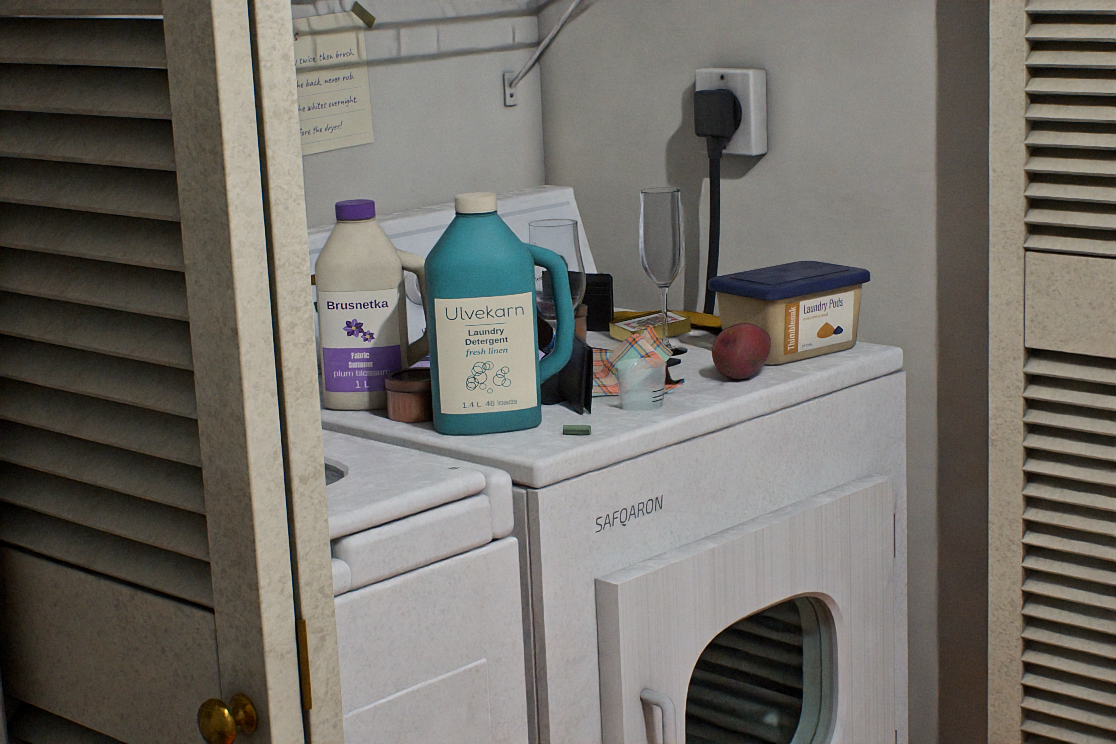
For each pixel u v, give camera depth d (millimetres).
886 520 2616
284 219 1248
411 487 2087
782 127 2872
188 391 1298
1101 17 2372
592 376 2371
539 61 3182
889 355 2639
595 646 2293
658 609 2308
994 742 2646
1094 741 2549
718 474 2414
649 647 2305
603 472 2266
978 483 2755
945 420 2773
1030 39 2417
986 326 2698
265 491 1264
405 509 2058
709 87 2905
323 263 2415
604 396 2466
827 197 2841
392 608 2061
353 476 2140
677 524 2370
